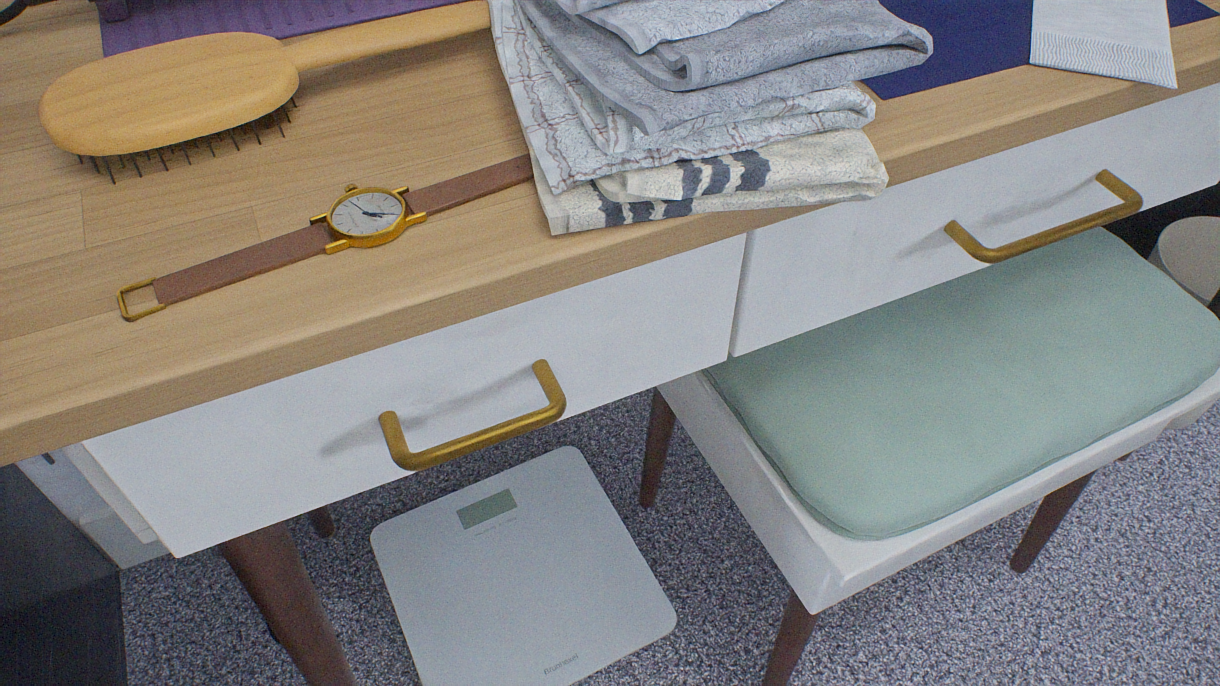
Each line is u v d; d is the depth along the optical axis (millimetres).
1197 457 1201
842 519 632
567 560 1066
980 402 668
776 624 1038
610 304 428
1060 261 774
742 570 1084
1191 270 1211
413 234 381
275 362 346
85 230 381
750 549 1104
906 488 627
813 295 501
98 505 1003
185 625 1035
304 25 496
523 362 431
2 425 313
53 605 869
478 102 450
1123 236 1347
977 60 477
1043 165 508
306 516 1133
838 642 1024
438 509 1114
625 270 397
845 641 1024
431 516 1107
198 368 332
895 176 434
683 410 846
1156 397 699
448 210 392
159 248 374
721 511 1140
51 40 488
